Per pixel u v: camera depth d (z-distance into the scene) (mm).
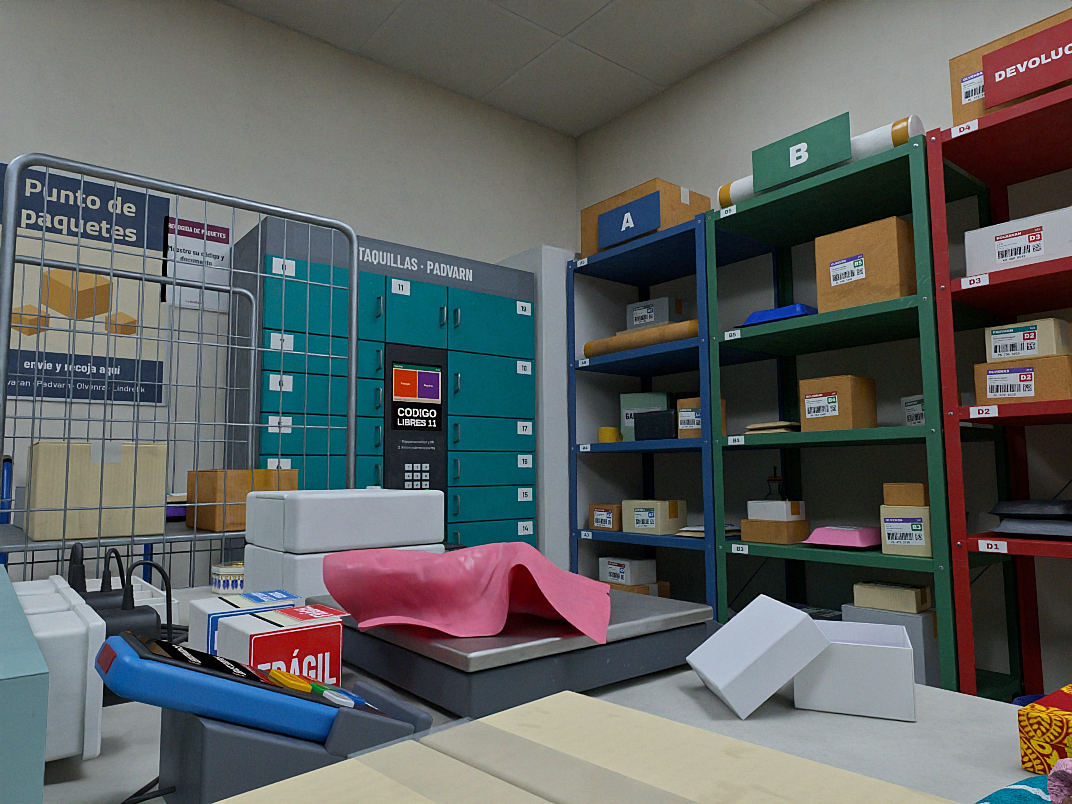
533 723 250
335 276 2351
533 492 2801
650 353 2560
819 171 2107
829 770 209
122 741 505
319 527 860
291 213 1446
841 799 190
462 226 3174
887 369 2353
